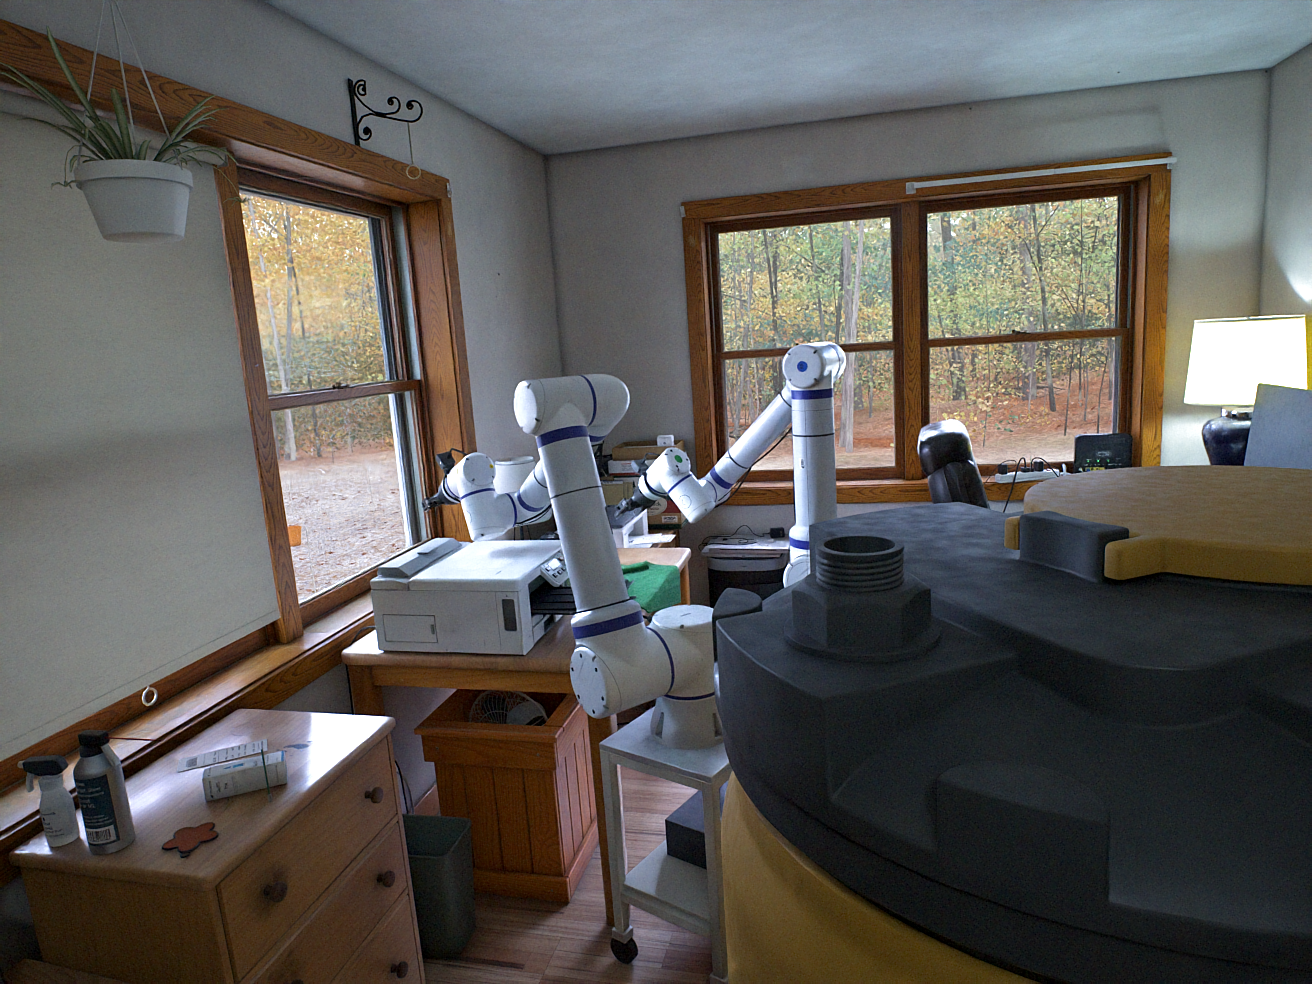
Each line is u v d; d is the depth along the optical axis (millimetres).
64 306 1565
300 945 1436
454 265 2927
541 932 2136
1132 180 3409
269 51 2026
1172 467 1228
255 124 1947
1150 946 568
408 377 2967
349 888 1580
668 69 2750
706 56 2646
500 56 2517
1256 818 582
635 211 3825
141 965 1303
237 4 1919
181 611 1828
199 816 1395
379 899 1678
